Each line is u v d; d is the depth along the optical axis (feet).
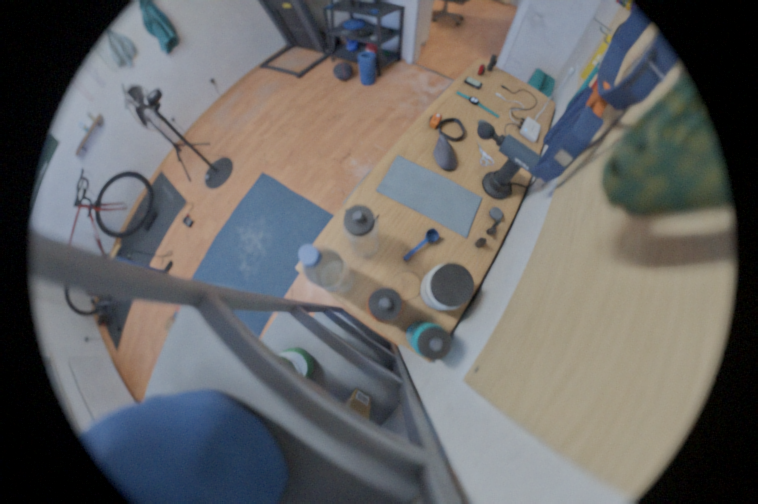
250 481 0.428
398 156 2.438
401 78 6.584
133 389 4.193
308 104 6.320
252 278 5.100
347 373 1.965
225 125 6.262
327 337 2.039
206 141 6.138
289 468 0.714
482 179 2.388
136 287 0.513
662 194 0.230
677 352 0.203
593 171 0.990
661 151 0.215
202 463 0.342
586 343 0.545
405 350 3.714
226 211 5.515
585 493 0.214
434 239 2.234
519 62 4.543
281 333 2.041
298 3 4.235
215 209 5.537
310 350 2.010
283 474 0.563
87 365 2.797
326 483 0.701
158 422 0.359
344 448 0.749
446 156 2.283
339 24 6.312
